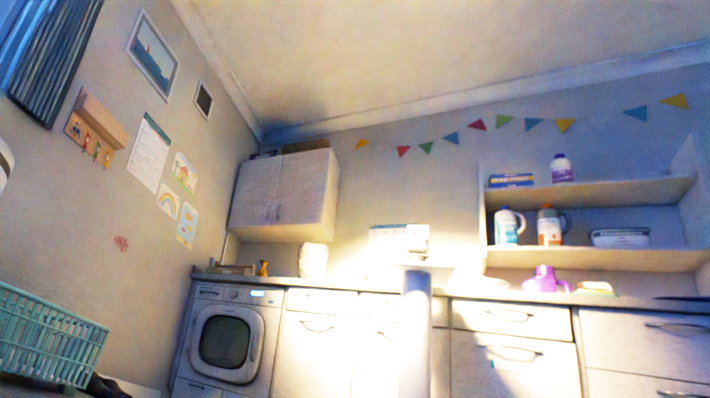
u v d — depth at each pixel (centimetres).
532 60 229.4
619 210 194.2
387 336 180.6
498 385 150.6
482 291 164.5
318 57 268.5
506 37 221.9
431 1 215.9
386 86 274.2
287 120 333.2
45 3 168.4
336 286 202.7
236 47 280.2
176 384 240.1
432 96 271.0
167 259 246.8
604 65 219.3
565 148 218.6
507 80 244.9
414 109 281.1
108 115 194.6
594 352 139.0
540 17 207.8
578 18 203.2
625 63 214.8
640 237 169.7
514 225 199.4
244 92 317.9
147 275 231.0
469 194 238.2
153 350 234.5
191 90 271.6
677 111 196.8
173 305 251.3
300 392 193.2
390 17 230.1
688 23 191.8
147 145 231.5
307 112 318.2
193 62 274.1
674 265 169.4
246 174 315.7
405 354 152.7
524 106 240.5
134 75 224.1
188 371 239.2
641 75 211.9
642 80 210.7
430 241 240.2
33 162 170.4
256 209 294.3
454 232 234.3
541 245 190.0
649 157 195.8
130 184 220.2
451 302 172.7
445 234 236.8
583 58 220.4
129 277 218.5
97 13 196.8
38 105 165.6
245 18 257.4
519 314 155.8
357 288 195.9
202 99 280.2
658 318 133.4
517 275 207.6
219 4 253.6
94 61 199.7
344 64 267.7
